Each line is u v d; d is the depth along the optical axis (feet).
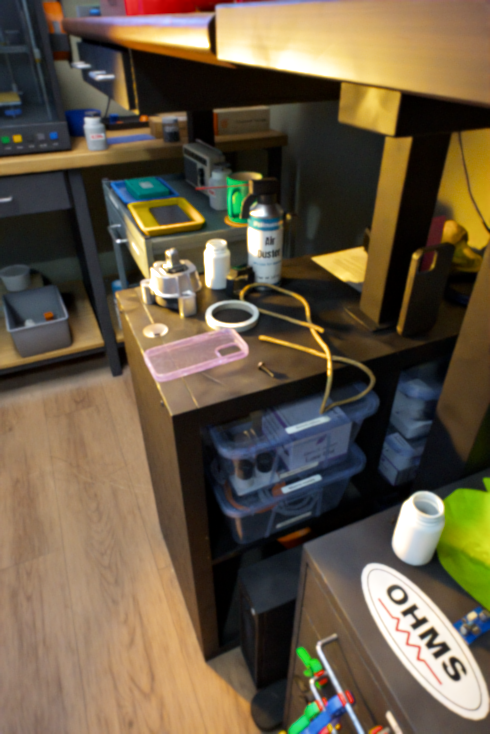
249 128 5.533
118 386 6.237
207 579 2.921
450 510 2.041
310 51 0.907
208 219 3.744
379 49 0.741
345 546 1.910
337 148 4.985
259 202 2.732
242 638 3.424
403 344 2.500
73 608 3.888
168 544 4.022
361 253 3.463
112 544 4.360
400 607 1.708
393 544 1.890
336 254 3.451
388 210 2.321
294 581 2.885
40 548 4.332
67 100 6.211
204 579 2.907
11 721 3.264
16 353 5.845
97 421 5.697
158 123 5.228
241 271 2.821
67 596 3.969
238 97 2.827
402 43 0.696
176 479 2.436
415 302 2.439
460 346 1.991
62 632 3.736
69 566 4.187
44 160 4.619
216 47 1.323
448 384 2.113
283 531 2.996
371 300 2.630
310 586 1.959
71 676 3.485
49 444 5.393
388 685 1.513
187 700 3.357
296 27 0.930
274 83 2.866
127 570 4.153
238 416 2.238
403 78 0.711
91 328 6.306
